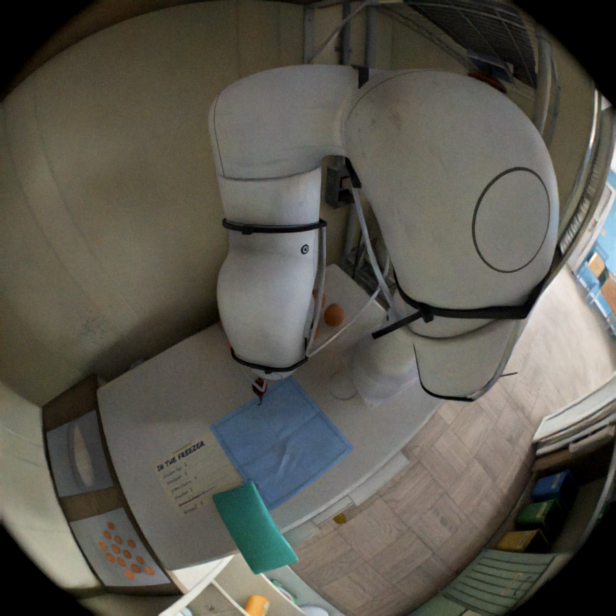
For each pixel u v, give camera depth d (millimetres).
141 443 340
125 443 333
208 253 496
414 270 71
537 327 1560
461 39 198
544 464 684
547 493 477
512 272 51
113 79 137
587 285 1948
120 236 336
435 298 74
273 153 115
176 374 440
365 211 721
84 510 212
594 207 302
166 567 176
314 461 346
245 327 176
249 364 223
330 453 355
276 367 229
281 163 121
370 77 75
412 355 311
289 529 270
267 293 160
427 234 58
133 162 267
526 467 821
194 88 235
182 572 211
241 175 126
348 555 718
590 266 1654
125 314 446
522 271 50
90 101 138
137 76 161
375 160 61
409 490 937
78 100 120
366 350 397
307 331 273
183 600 124
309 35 227
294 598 465
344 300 563
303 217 160
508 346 72
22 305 227
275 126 102
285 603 331
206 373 446
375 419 391
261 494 306
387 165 56
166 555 197
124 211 313
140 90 184
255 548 228
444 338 87
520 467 840
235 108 94
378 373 370
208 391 422
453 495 863
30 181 139
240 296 160
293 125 104
